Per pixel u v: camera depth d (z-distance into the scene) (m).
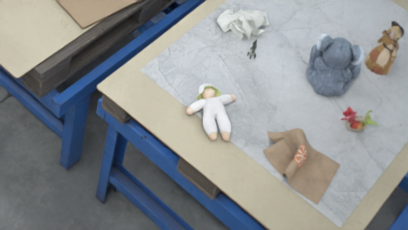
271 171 2.314
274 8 2.803
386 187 2.339
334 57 2.469
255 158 2.338
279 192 2.270
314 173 2.330
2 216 3.043
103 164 2.974
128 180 3.031
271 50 2.656
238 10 2.742
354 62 2.469
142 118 2.379
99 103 2.599
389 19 2.848
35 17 2.878
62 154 3.174
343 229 2.219
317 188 2.291
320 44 2.482
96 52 2.969
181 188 3.237
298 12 2.806
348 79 2.527
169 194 3.210
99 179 3.056
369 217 2.259
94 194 3.161
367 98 2.568
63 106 2.825
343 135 2.447
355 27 2.794
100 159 3.278
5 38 2.787
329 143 2.417
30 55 2.748
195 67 2.553
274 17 2.771
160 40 2.615
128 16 2.977
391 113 2.539
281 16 2.779
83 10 2.921
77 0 2.953
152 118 2.385
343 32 2.767
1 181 3.145
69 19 2.895
